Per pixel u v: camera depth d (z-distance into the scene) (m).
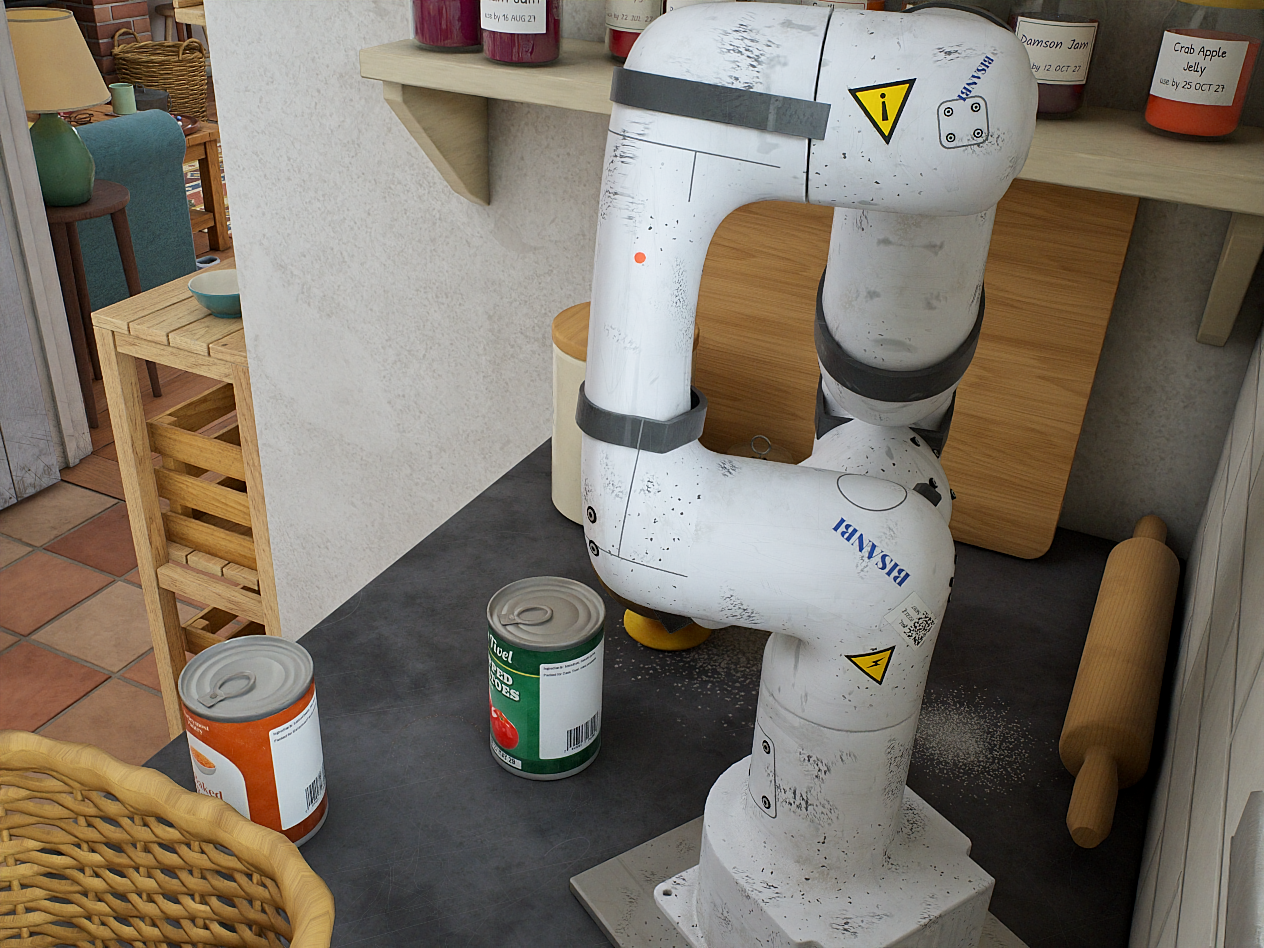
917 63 0.468
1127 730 0.777
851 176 0.488
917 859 0.630
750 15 0.488
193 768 0.712
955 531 1.065
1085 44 0.861
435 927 0.684
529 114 1.168
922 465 0.650
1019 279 0.991
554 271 1.232
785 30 0.481
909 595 0.533
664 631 0.915
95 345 3.307
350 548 1.545
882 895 0.608
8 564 2.561
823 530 0.534
